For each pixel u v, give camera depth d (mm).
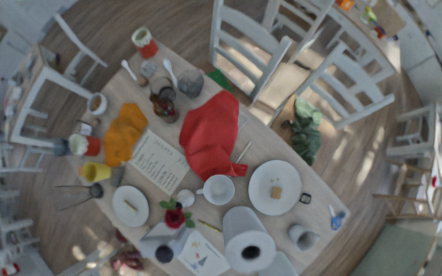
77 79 1412
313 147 787
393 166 1293
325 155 862
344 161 1308
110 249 1233
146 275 1209
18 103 614
